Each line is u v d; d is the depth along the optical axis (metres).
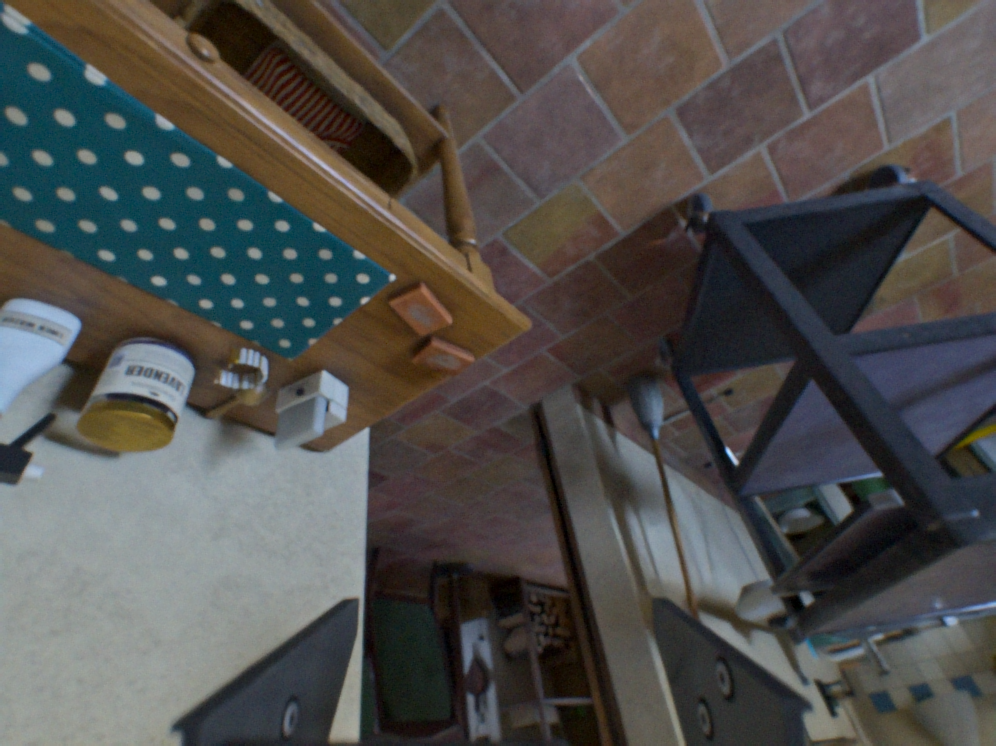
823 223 1.332
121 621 0.549
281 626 0.675
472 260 0.733
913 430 1.292
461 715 3.028
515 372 1.961
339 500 0.858
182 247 0.525
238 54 0.862
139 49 0.391
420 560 3.399
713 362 1.750
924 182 1.315
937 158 1.448
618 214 1.458
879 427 0.864
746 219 1.288
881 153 1.413
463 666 3.908
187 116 0.431
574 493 1.811
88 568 0.551
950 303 1.973
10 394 0.496
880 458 0.860
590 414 2.043
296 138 0.465
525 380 2.008
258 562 0.697
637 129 1.268
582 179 1.356
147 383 0.574
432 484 2.585
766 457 1.307
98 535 0.574
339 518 0.839
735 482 1.448
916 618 1.232
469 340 0.692
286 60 0.843
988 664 2.745
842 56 1.193
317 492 0.832
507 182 1.336
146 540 0.607
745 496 1.476
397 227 0.544
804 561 1.079
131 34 0.383
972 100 1.324
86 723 0.487
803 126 1.319
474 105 1.174
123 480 0.623
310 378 0.703
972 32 1.189
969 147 1.432
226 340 0.635
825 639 2.296
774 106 1.267
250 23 0.831
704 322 1.580
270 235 0.527
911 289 1.878
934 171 1.481
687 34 1.115
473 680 3.684
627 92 1.195
